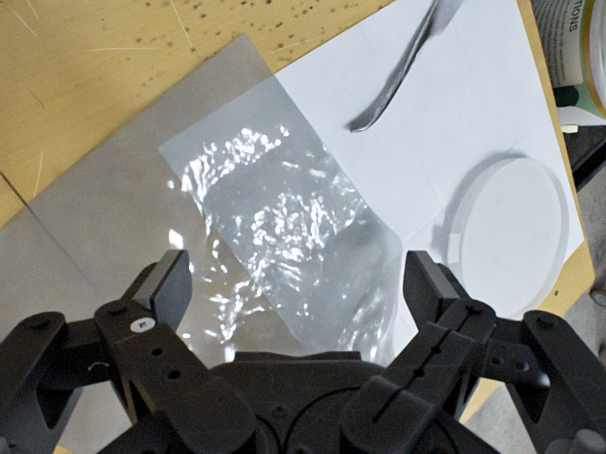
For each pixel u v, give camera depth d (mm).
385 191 325
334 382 84
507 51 367
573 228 460
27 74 206
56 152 218
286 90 274
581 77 394
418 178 339
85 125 223
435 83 333
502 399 1946
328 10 280
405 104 322
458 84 345
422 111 331
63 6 209
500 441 1997
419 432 66
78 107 220
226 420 64
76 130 221
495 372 108
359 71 298
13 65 203
